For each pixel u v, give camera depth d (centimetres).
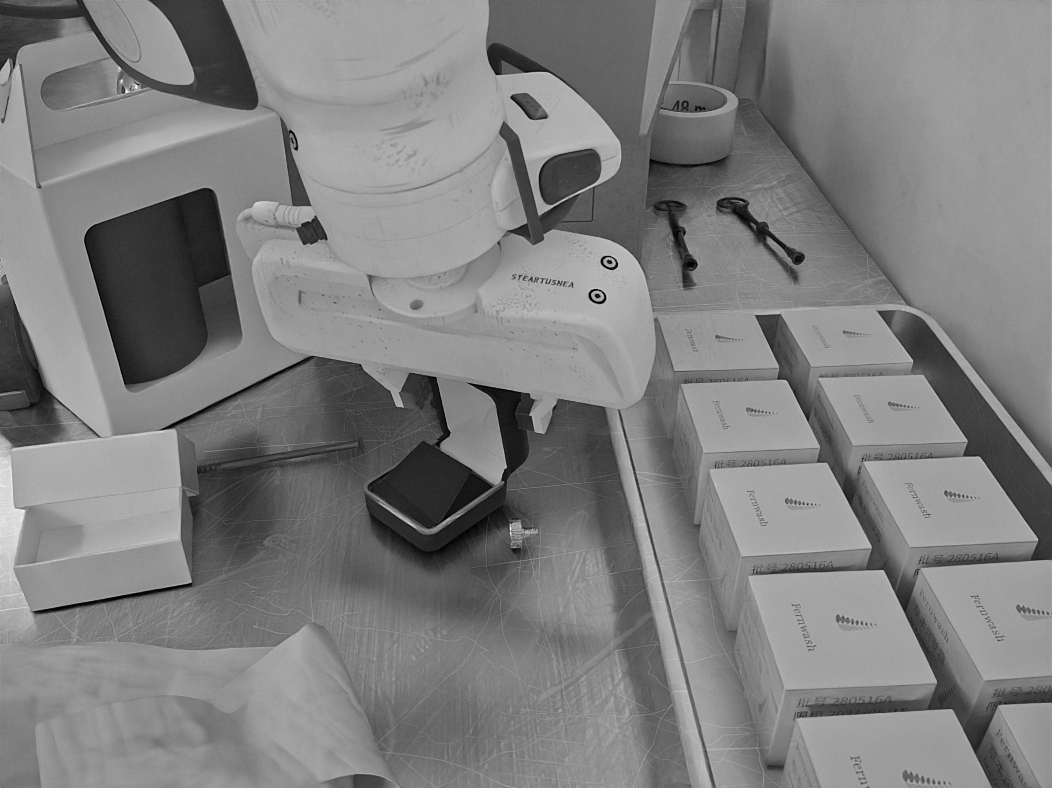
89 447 51.1
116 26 37.8
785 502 48.2
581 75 64.4
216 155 56.6
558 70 64.0
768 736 41.7
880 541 49.0
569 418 62.9
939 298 75.2
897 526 46.9
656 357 63.0
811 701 39.8
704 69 142.4
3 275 74.2
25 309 60.4
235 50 35.2
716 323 61.7
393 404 64.1
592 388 46.9
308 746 40.7
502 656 47.5
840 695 39.6
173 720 40.1
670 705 45.2
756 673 43.3
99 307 55.1
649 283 77.2
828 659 40.4
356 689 45.9
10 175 51.8
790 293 76.0
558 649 47.8
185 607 49.9
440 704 45.2
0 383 62.3
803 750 37.4
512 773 42.4
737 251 81.6
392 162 36.4
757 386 56.2
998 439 55.7
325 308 49.0
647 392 64.6
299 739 41.1
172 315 59.6
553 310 42.5
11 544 53.5
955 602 42.9
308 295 48.6
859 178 89.3
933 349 63.0
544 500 56.6
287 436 61.3
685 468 55.8
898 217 81.7
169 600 50.3
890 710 40.4
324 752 40.3
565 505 56.2
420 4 32.2
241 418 62.8
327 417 62.9
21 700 44.1
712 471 50.1
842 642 41.1
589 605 50.1
